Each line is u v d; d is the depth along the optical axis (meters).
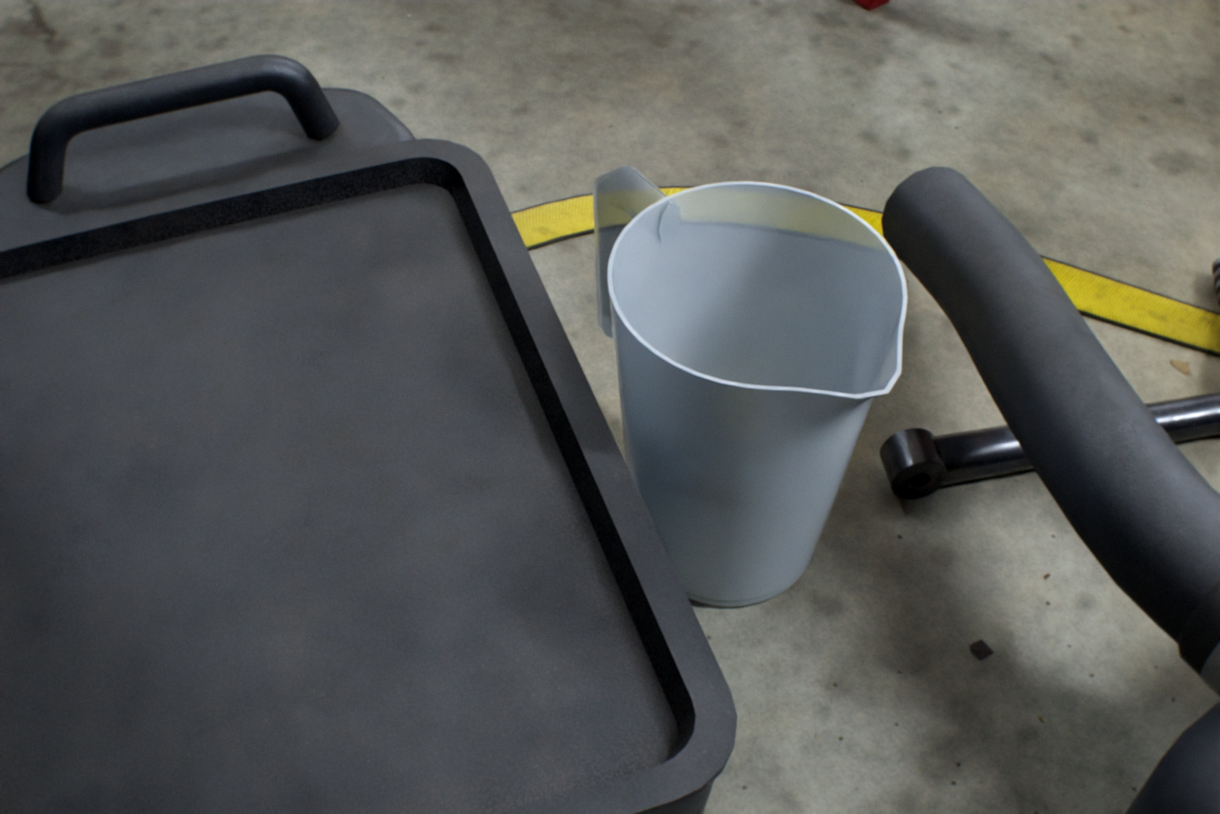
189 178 0.684
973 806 0.595
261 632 0.529
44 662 0.517
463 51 0.937
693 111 0.899
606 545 0.556
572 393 0.593
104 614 0.532
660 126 0.888
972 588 0.668
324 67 0.924
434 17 0.963
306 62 0.927
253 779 0.490
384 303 0.642
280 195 0.676
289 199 0.678
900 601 0.663
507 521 0.566
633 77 0.922
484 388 0.610
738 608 0.659
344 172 0.681
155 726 0.502
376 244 0.667
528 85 0.913
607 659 0.526
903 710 0.625
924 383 0.753
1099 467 0.558
